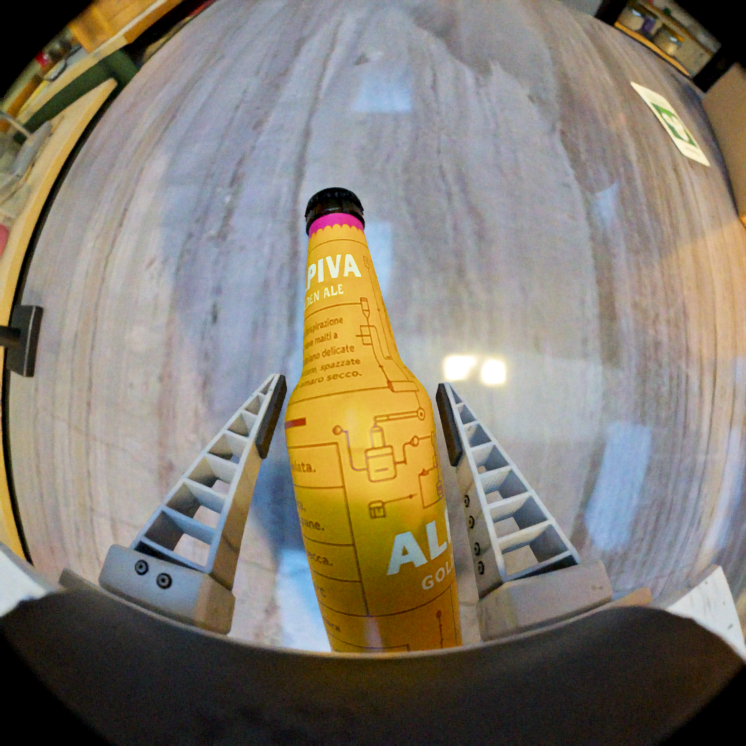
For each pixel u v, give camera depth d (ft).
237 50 0.523
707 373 0.459
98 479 0.435
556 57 0.531
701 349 0.463
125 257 0.468
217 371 0.453
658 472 0.443
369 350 0.325
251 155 0.484
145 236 0.472
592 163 0.491
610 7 0.551
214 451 0.244
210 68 0.517
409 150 0.484
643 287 0.470
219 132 0.491
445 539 0.294
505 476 0.258
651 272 0.473
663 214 0.487
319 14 0.540
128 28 0.563
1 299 0.751
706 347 0.463
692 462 0.444
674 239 0.482
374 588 0.245
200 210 0.475
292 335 0.458
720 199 0.505
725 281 0.479
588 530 0.436
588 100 0.513
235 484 0.212
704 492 0.438
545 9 0.582
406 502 0.271
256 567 0.429
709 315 0.469
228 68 0.514
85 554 0.417
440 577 0.270
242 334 0.458
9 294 0.811
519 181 0.482
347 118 0.491
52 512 0.422
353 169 0.480
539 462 0.446
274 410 0.302
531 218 0.476
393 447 0.279
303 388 0.311
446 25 0.533
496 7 0.562
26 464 0.429
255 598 0.424
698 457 0.444
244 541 0.433
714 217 0.496
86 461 0.437
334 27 0.529
